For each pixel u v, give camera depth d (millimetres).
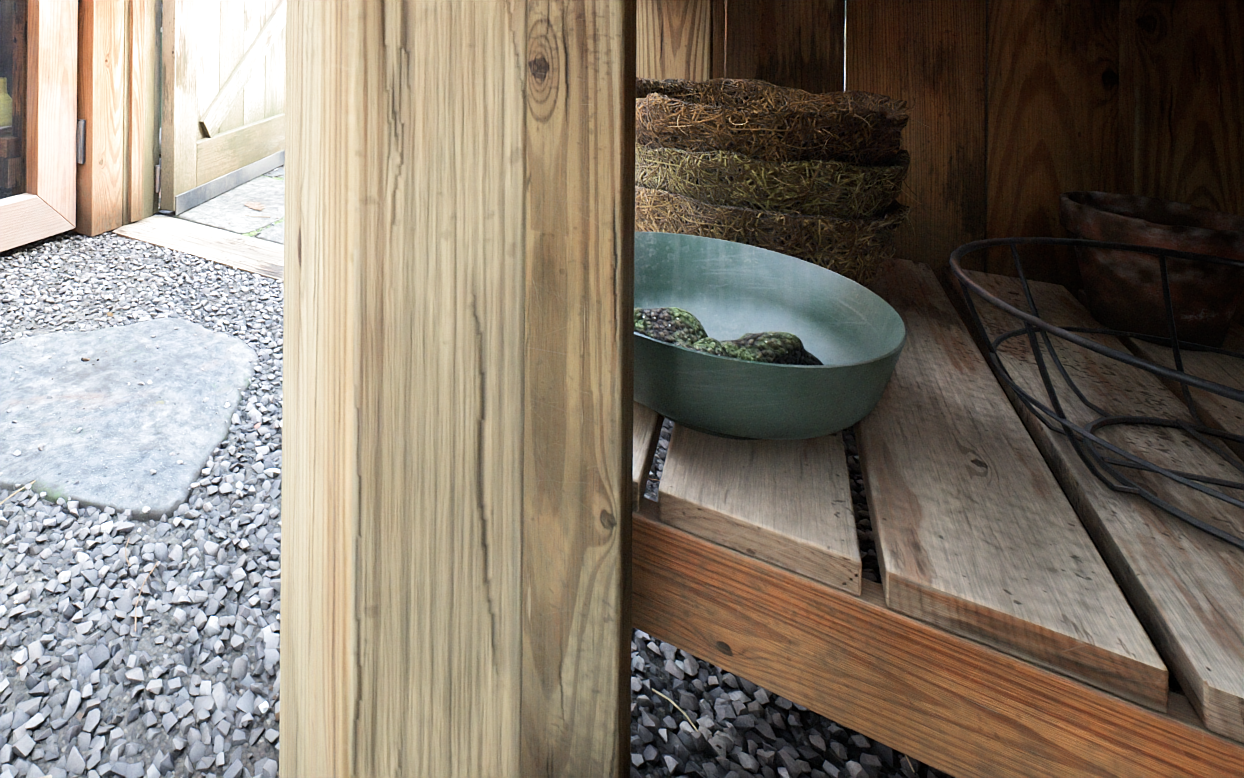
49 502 682
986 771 300
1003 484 376
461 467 134
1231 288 513
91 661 515
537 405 368
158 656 522
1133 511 357
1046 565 322
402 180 131
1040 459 397
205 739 459
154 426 789
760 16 926
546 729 365
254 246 1365
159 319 1055
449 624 133
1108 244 483
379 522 130
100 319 1061
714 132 566
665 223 604
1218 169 597
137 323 1042
